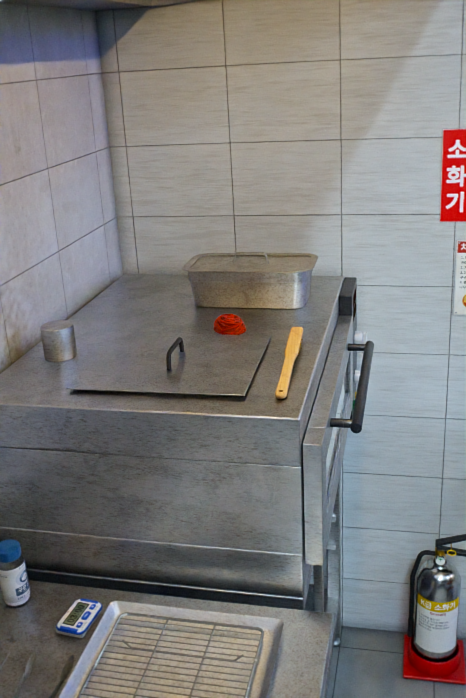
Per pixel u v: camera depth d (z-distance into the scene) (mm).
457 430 2247
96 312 1930
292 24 1947
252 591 1473
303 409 1362
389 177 2031
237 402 1391
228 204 2156
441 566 2270
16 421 1452
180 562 1486
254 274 1844
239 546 1441
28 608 1468
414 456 2308
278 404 1374
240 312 1866
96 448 1433
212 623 1362
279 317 1816
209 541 1453
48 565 1565
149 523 1469
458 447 2265
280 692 1240
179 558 1483
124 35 2050
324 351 1672
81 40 1965
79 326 1836
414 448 2298
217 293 1889
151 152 2151
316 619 1397
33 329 1765
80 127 1979
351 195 2071
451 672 2349
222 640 1351
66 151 1904
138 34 2041
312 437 1367
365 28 1912
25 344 1730
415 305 2141
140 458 1419
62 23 1855
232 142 2090
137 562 1510
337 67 1961
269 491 1383
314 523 1401
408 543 2421
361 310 2181
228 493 1404
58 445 1450
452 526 2365
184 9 1992
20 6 1654
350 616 2573
